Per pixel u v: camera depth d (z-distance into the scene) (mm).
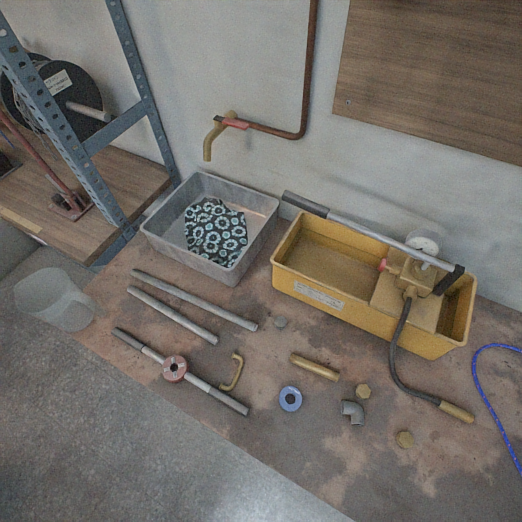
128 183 989
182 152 939
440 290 602
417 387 660
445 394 651
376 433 613
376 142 603
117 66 790
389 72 481
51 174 811
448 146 539
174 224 921
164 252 852
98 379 1515
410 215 698
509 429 609
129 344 711
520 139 461
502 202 567
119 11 637
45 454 1335
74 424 1402
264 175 837
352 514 542
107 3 609
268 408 645
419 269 589
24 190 983
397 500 551
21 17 820
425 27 415
